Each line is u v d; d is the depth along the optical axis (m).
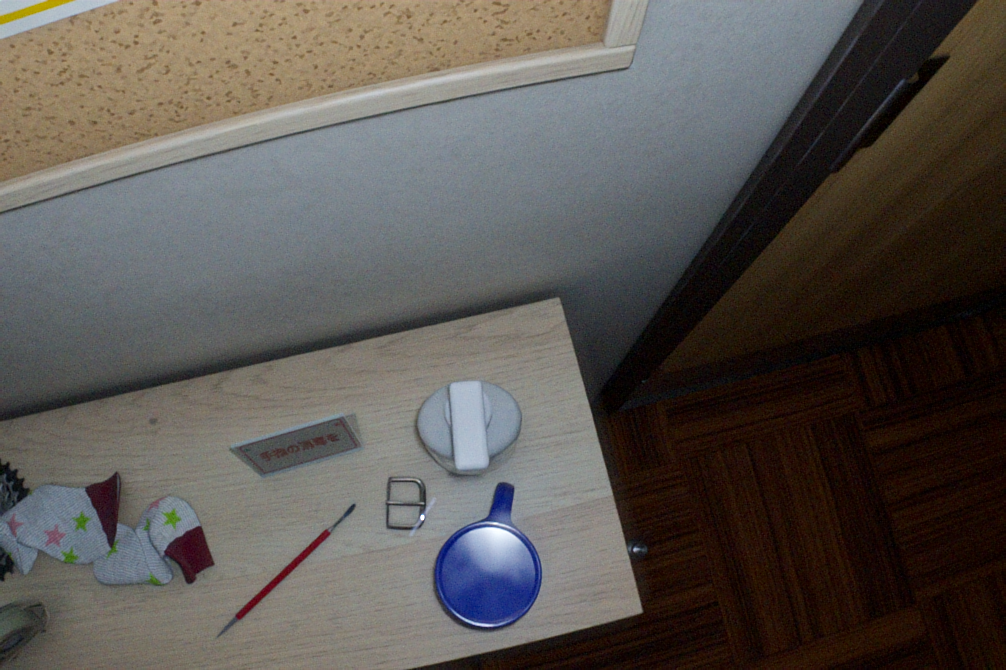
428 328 0.679
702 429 1.503
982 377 1.525
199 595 0.604
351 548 0.617
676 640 1.369
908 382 1.525
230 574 0.610
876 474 1.463
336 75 0.307
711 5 0.331
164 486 0.635
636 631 1.377
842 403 1.514
